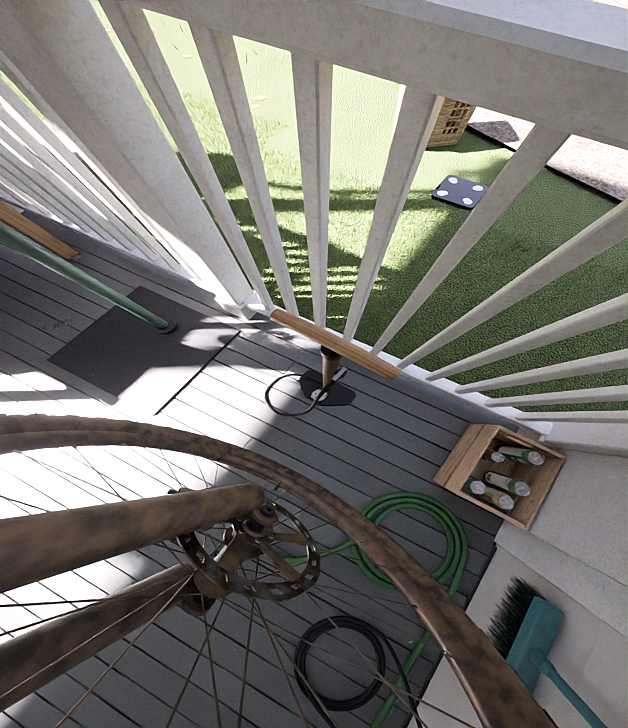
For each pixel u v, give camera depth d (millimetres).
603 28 146
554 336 393
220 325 1053
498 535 832
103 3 243
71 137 474
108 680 714
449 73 173
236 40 1749
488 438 792
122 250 1023
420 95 204
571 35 143
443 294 1135
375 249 390
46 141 524
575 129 172
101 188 643
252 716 696
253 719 694
